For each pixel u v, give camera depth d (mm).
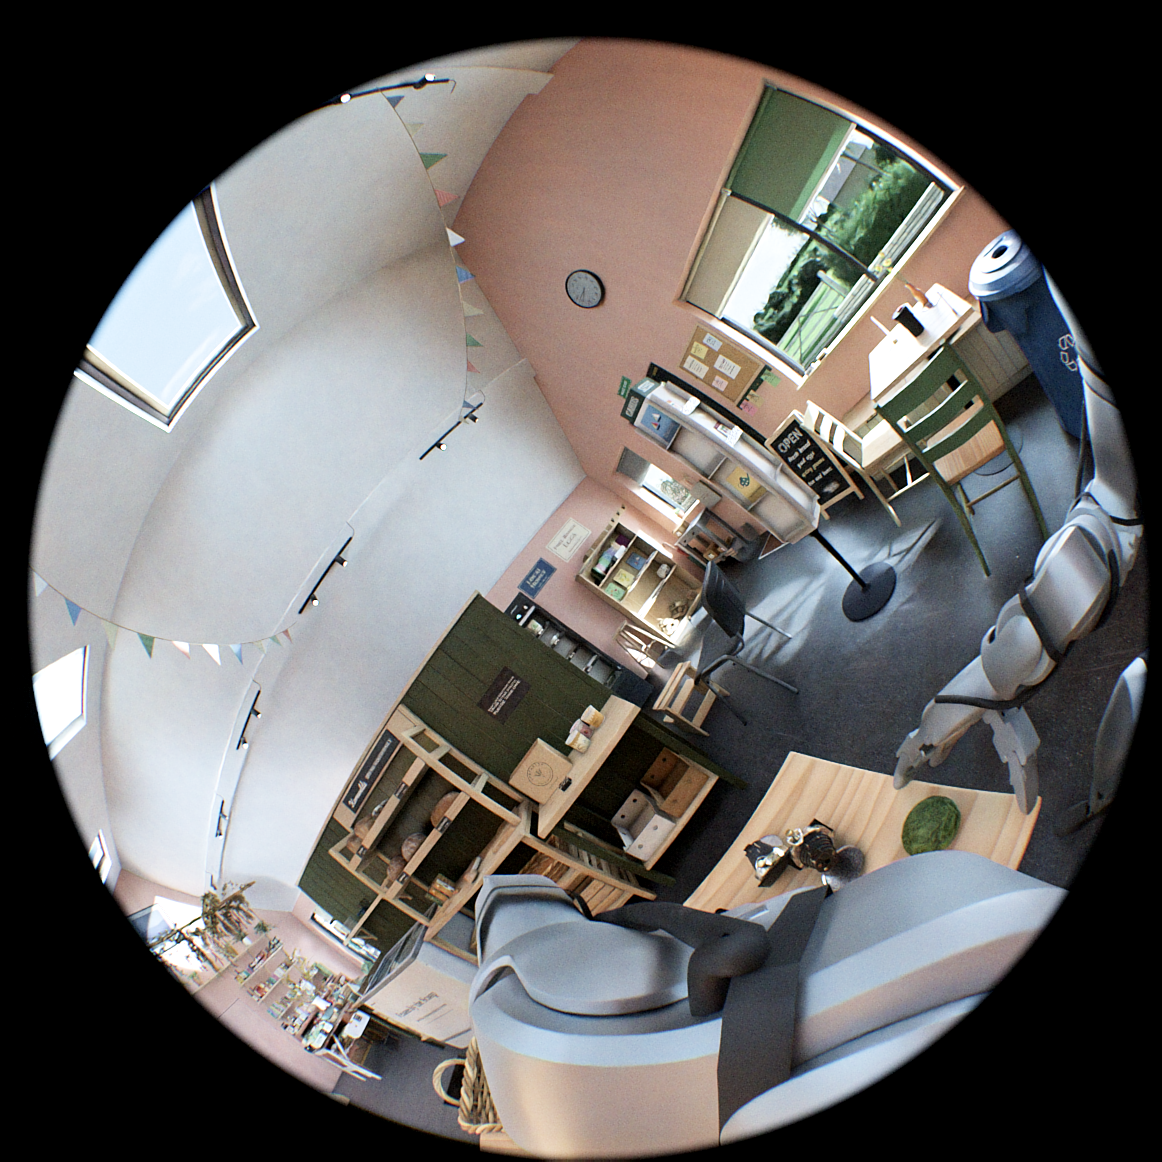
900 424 988
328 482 2420
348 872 1370
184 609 1439
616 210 1242
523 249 1874
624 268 1762
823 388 1751
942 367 343
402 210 1034
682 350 2276
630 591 4379
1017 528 457
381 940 1228
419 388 2715
